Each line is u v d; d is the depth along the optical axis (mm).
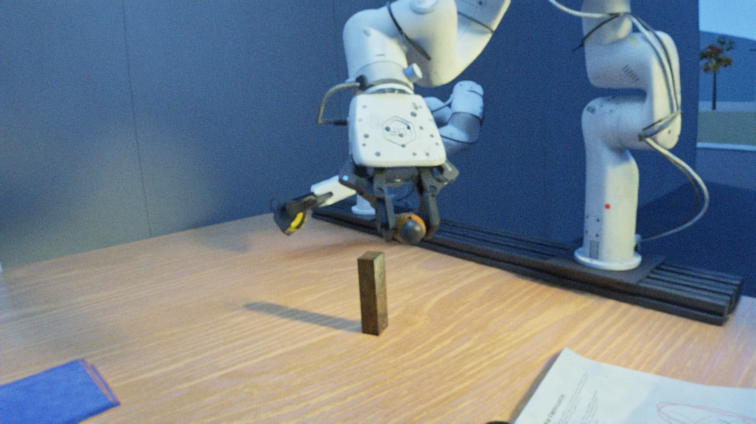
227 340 755
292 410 567
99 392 590
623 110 772
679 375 568
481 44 672
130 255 1257
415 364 659
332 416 552
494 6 647
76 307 905
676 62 715
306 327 792
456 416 538
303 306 878
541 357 651
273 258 1174
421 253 1150
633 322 725
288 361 684
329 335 759
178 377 647
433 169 555
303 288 967
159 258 1218
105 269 1144
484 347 692
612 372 594
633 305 785
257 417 554
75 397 577
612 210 825
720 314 679
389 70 548
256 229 1472
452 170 534
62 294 979
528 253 977
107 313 874
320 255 1178
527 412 521
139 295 963
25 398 568
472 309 824
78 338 769
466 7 674
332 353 702
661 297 746
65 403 562
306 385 620
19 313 876
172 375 652
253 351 717
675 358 609
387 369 650
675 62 711
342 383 621
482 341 710
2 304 924
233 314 855
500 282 937
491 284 930
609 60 756
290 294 938
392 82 549
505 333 729
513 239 1080
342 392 601
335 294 927
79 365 660
